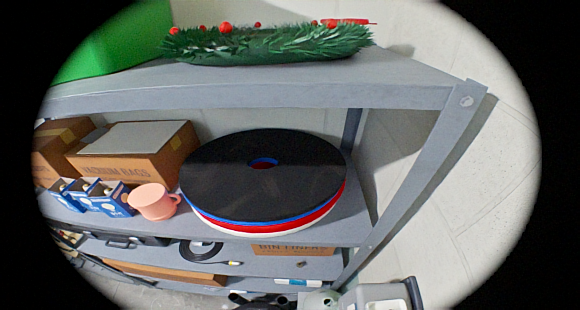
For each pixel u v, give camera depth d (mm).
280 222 441
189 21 496
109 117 750
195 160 584
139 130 649
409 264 371
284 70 238
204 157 595
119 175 589
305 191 472
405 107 207
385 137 534
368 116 677
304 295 902
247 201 451
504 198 188
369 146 662
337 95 202
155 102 219
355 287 347
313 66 255
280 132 708
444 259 274
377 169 586
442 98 195
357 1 443
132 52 324
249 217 415
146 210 487
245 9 473
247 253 852
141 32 333
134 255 833
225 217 425
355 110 672
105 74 292
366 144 694
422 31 332
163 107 223
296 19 487
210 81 208
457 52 253
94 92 210
